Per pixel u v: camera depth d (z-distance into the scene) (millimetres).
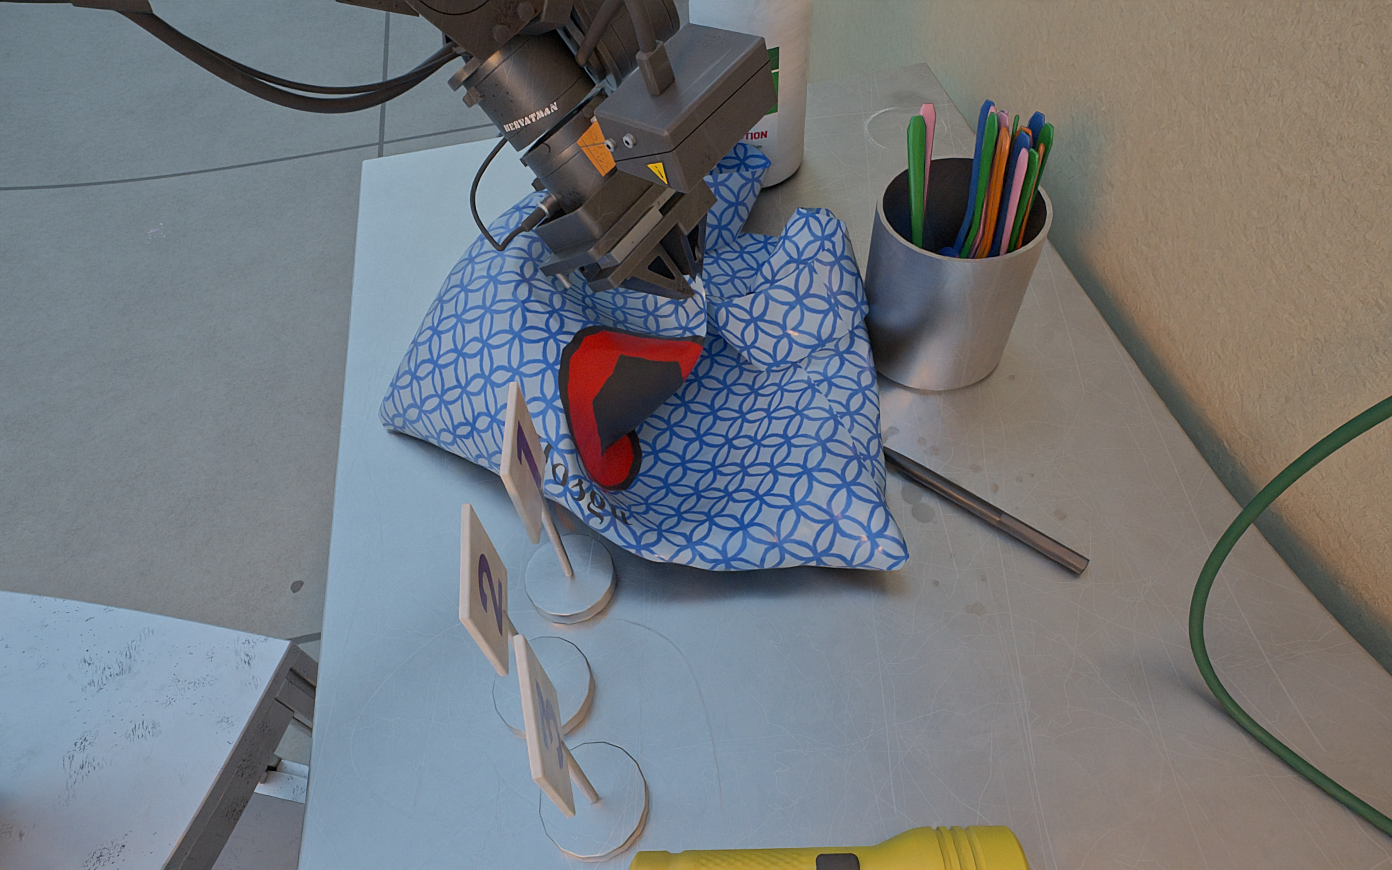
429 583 471
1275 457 500
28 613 674
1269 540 518
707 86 332
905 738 399
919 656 423
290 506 1616
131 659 641
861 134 690
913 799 383
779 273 549
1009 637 425
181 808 572
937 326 475
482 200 679
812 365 502
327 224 2138
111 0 309
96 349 1923
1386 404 310
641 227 443
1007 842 333
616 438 484
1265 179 474
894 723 404
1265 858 364
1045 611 431
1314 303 458
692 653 433
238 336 1915
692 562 432
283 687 637
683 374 491
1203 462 477
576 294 505
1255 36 473
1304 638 415
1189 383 558
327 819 400
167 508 1638
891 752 396
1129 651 416
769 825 381
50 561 1586
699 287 491
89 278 2075
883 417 514
